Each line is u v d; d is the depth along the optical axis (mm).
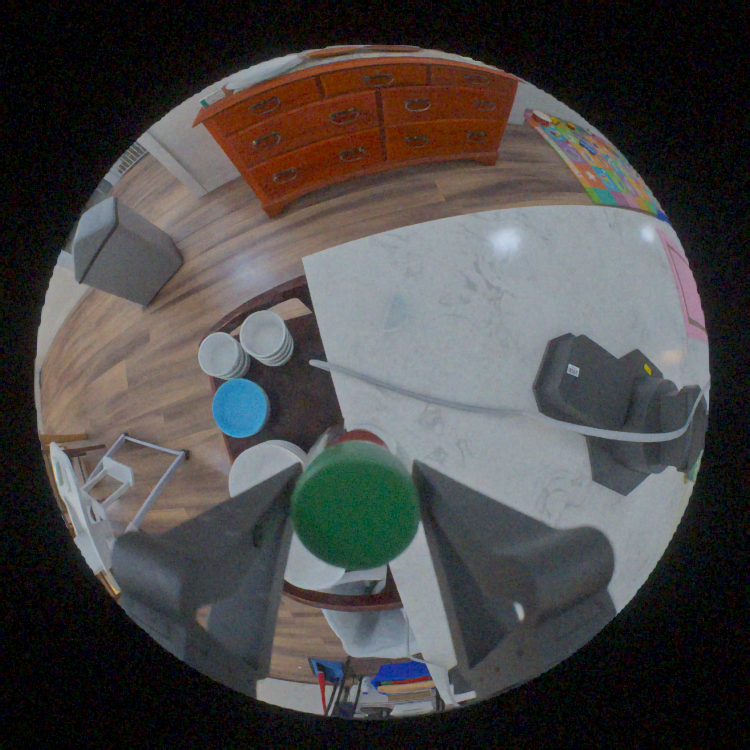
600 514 310
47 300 975
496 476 329
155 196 1468
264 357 531
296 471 95
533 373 330
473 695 296
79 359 1474
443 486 81
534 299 334
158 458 1353
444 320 342
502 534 54
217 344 588
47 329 1326
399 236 351
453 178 1280
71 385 1482
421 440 339
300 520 77
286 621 1254
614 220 323
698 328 286
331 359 351
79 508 576
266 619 57
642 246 316
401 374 344
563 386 275
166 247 1253
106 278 963
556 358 305
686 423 166
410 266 348
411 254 349
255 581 66
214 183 1351
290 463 553
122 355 1409
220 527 56
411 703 668
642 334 315
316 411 677
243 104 570
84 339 1474
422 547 332
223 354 590
